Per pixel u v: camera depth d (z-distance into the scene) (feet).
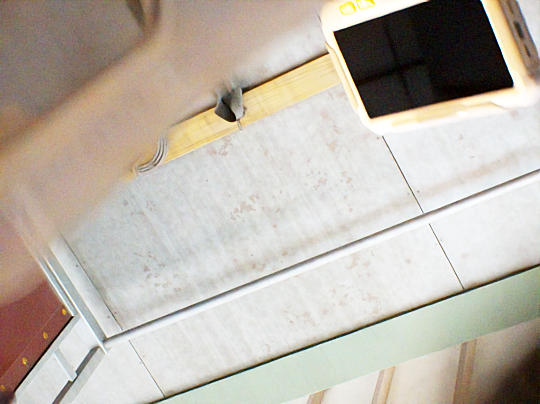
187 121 11.927
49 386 13.912
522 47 2.294
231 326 12.933
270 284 12.172
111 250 12.888
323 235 12.181
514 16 2.288
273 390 13.082
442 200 11.694
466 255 11.886
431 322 12.236
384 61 2.572
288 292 12.574
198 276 12.761
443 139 11.420
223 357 13.135
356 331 12.508
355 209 11.966
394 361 12.545
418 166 11.602
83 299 13.258
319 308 12.566
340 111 11.553
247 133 11.895
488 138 11.306
